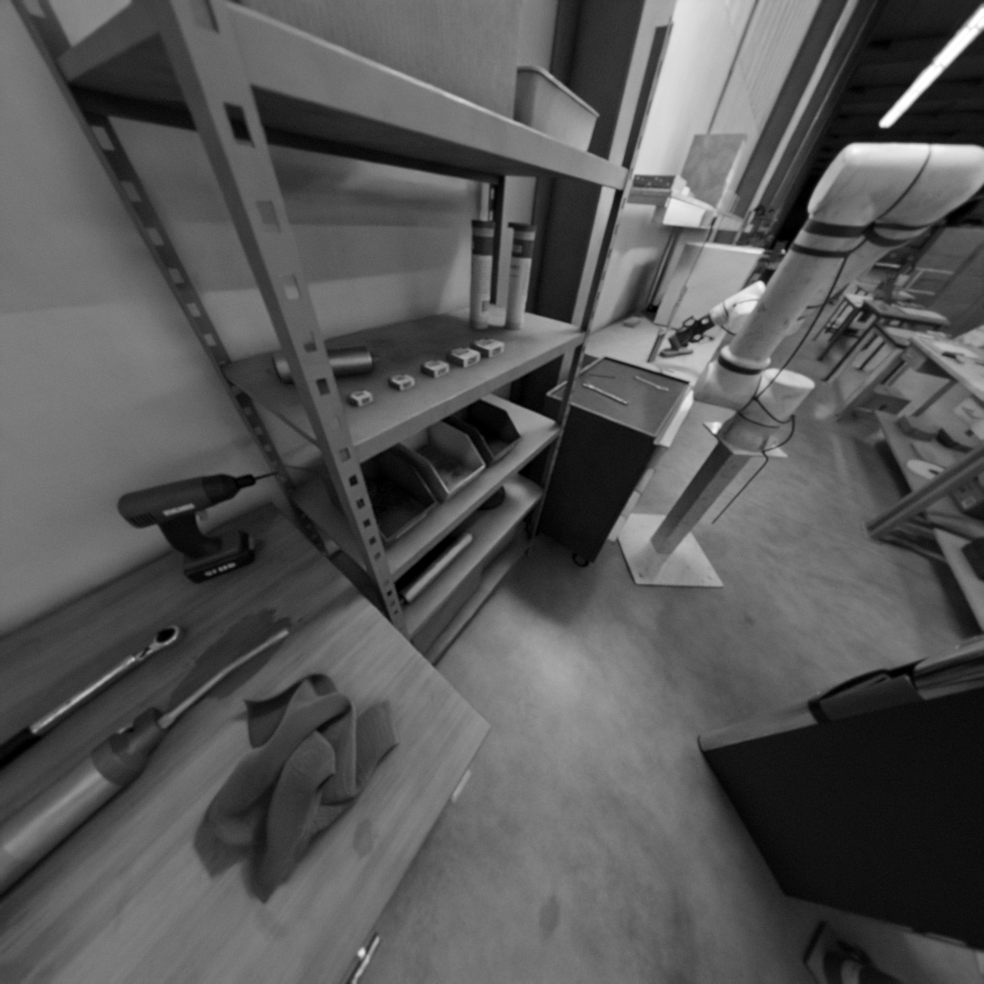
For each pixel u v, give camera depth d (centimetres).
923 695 59.4
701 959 81.7
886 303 407.3
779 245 770.2
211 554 58.9
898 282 558.9
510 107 44.2
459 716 47.3
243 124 45.6
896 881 66.4
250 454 71.2
